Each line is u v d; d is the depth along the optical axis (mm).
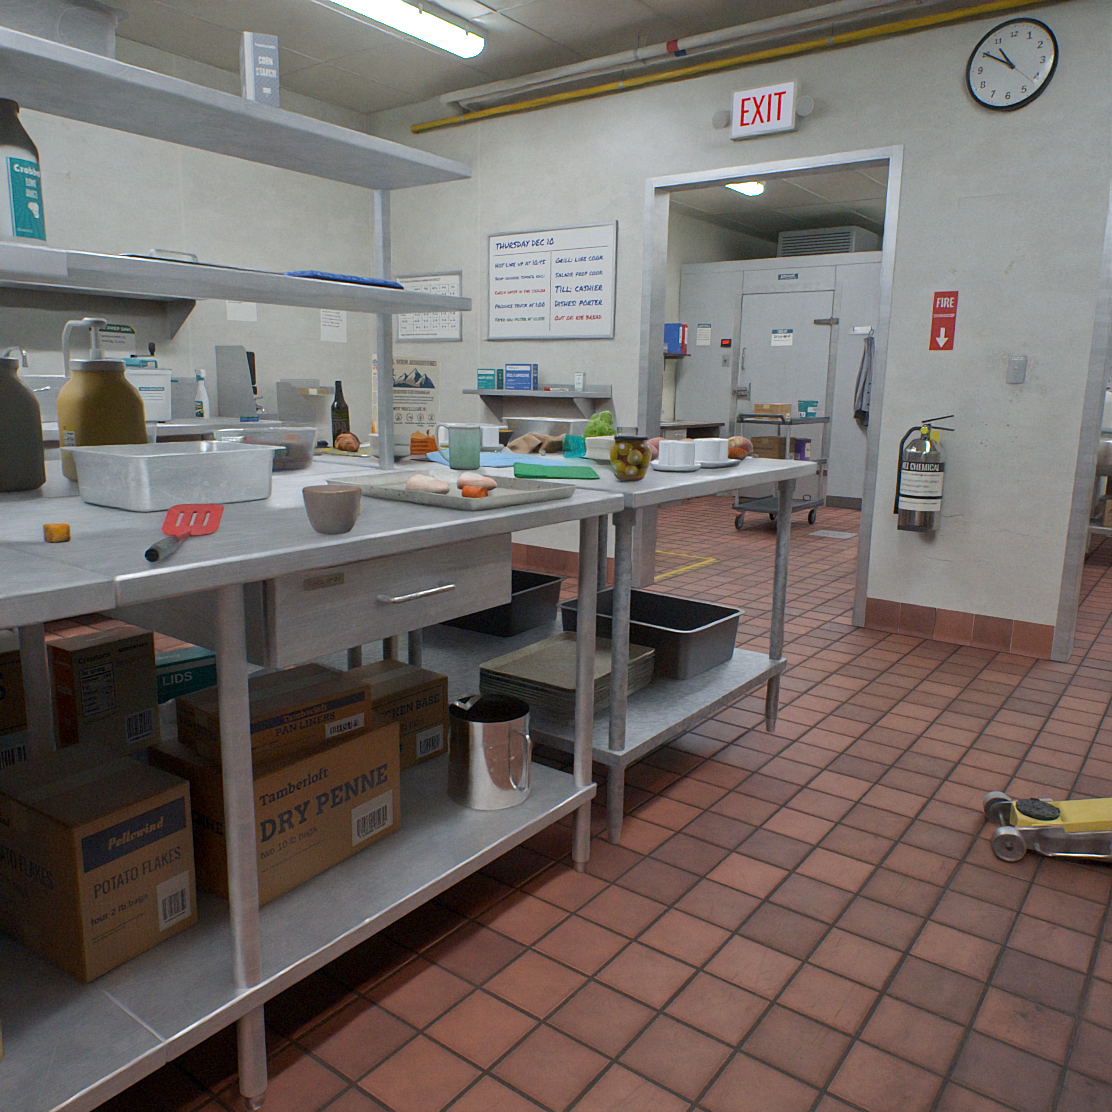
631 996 1716
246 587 1341
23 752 1958
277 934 1520
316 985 1728
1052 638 3871
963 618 4077
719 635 2872
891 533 4220
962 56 3770
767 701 3015
